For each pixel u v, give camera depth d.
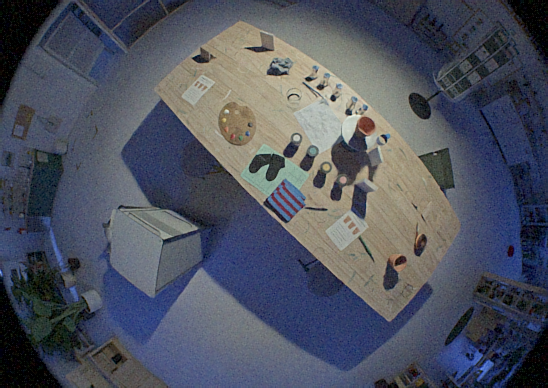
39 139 0.984
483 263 1.612
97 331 1.578
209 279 1.661
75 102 1.528
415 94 1.732
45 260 1.545
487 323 1.185
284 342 1.613
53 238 1.688
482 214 1.660
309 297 1.645
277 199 0.920
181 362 1.583
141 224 0.881
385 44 1.804
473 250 1.633
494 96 1.276
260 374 1.579
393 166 0.944
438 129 1.729
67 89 1.162
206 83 0.980
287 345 1.610
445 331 1.560
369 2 1.879
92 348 1.498
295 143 0.886
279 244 1.677
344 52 1.789
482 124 1.738
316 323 1.625
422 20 1.463
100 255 1.674
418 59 1.794
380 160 0.831
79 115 1.801
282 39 1.805
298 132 0.957
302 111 0.962
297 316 1.633
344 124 0.844
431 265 0.907
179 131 1.746
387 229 0.925
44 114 0.879
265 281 1.658
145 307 1.637
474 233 1.648
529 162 1.054
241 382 1.567
